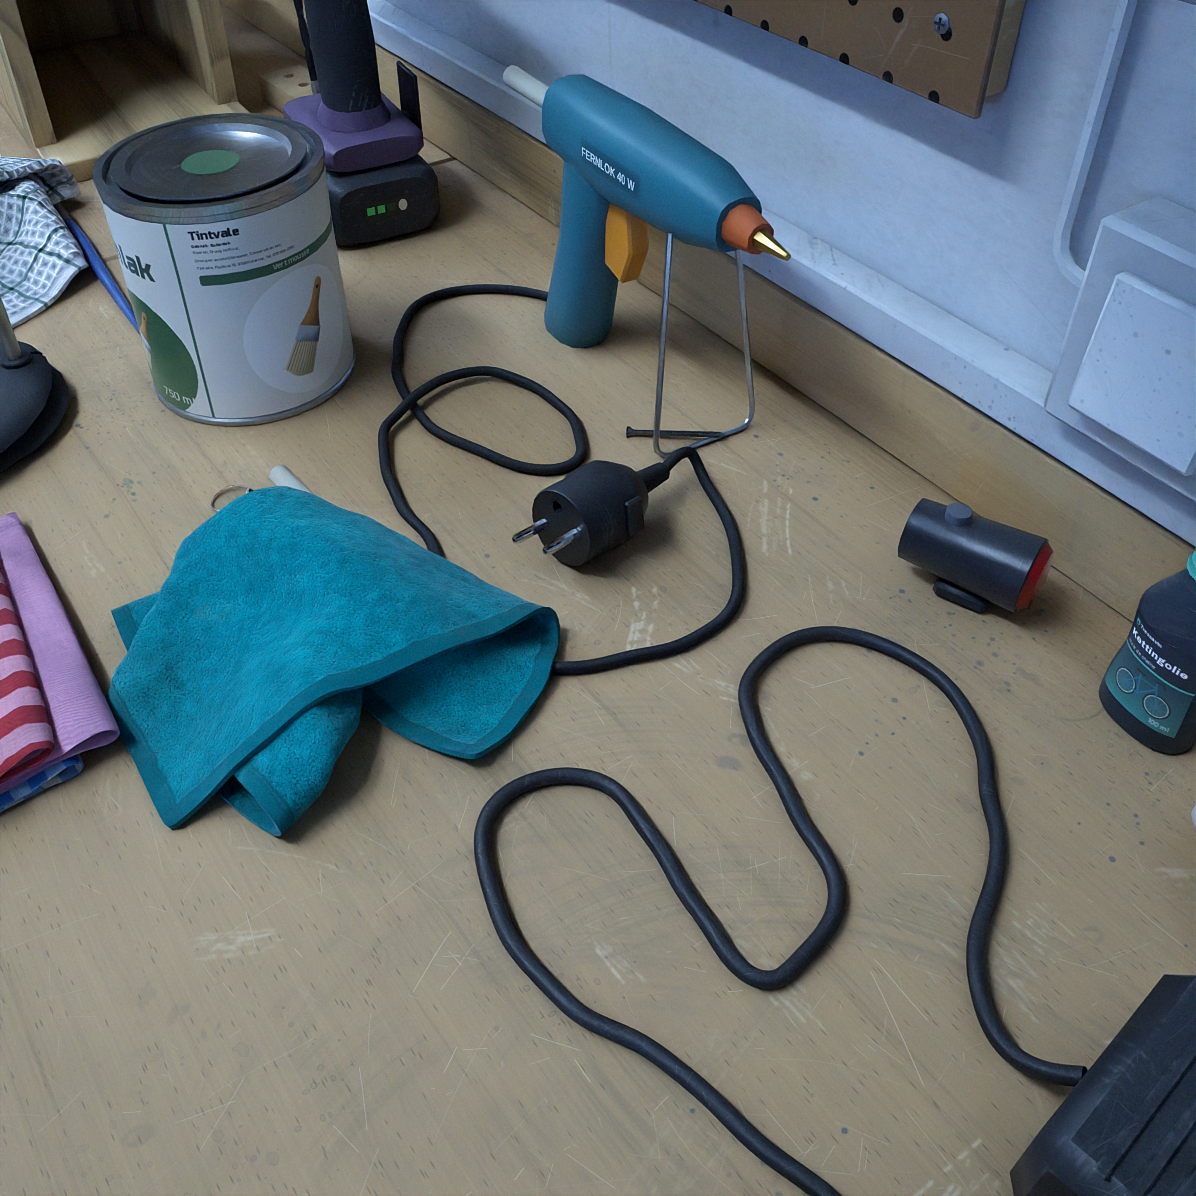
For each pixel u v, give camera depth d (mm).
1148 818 418
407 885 398
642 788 428
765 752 433
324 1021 363
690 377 620
